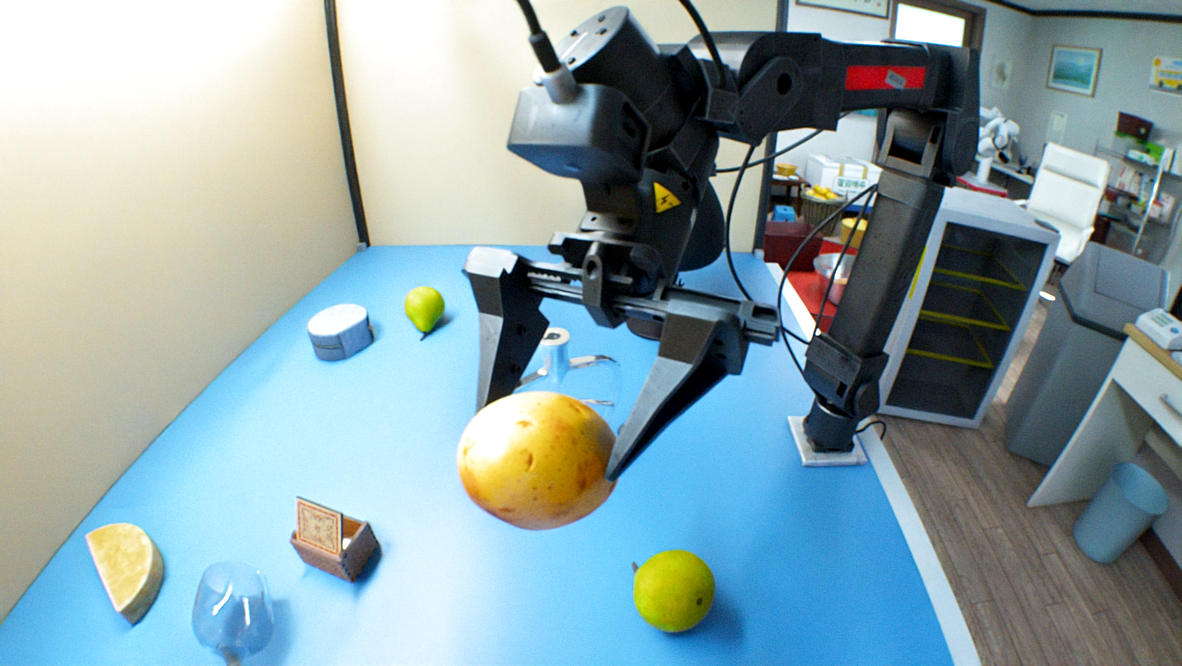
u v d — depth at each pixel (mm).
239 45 639
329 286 965
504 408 193
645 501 498
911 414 1684
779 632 360
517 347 259
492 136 1006
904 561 405
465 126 997
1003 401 1756
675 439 578
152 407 544
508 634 369
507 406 194
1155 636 737
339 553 386
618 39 203
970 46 3299
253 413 608
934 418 1654
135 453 508
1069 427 1287
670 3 833
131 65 443
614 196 224
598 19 220
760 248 1065
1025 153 3418
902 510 463
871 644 337
